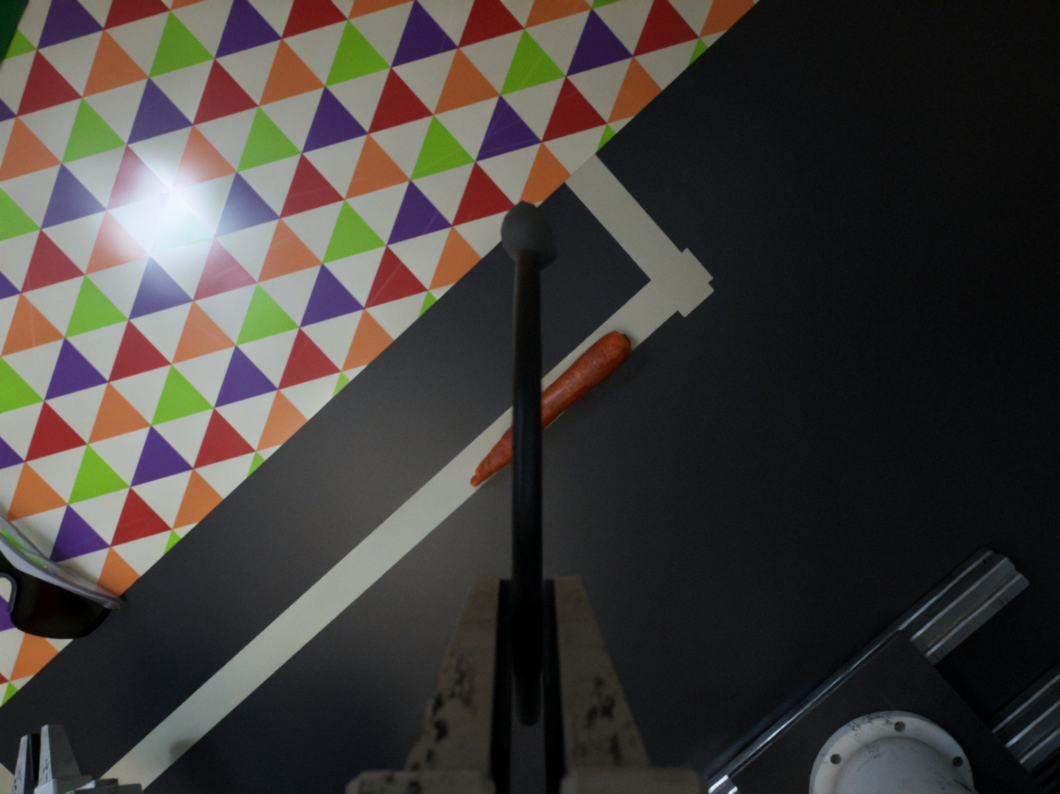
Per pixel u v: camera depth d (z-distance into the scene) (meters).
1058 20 0.516
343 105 0.515
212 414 0.535
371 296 0.528
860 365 0.538
